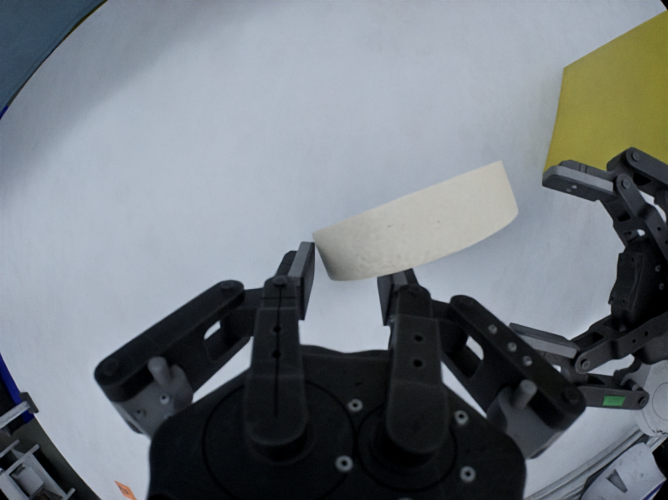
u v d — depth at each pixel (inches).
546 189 9.96
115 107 10.36
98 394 13.10
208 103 10.20
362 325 11.24
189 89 10.13
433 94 9.72
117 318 11.98
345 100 9.96
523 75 9.26
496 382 2.69
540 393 2.09
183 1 9.41
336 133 10.18
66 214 11.32
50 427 14.88
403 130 10.02
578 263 10.33
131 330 12.01
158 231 11.12
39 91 10.31
